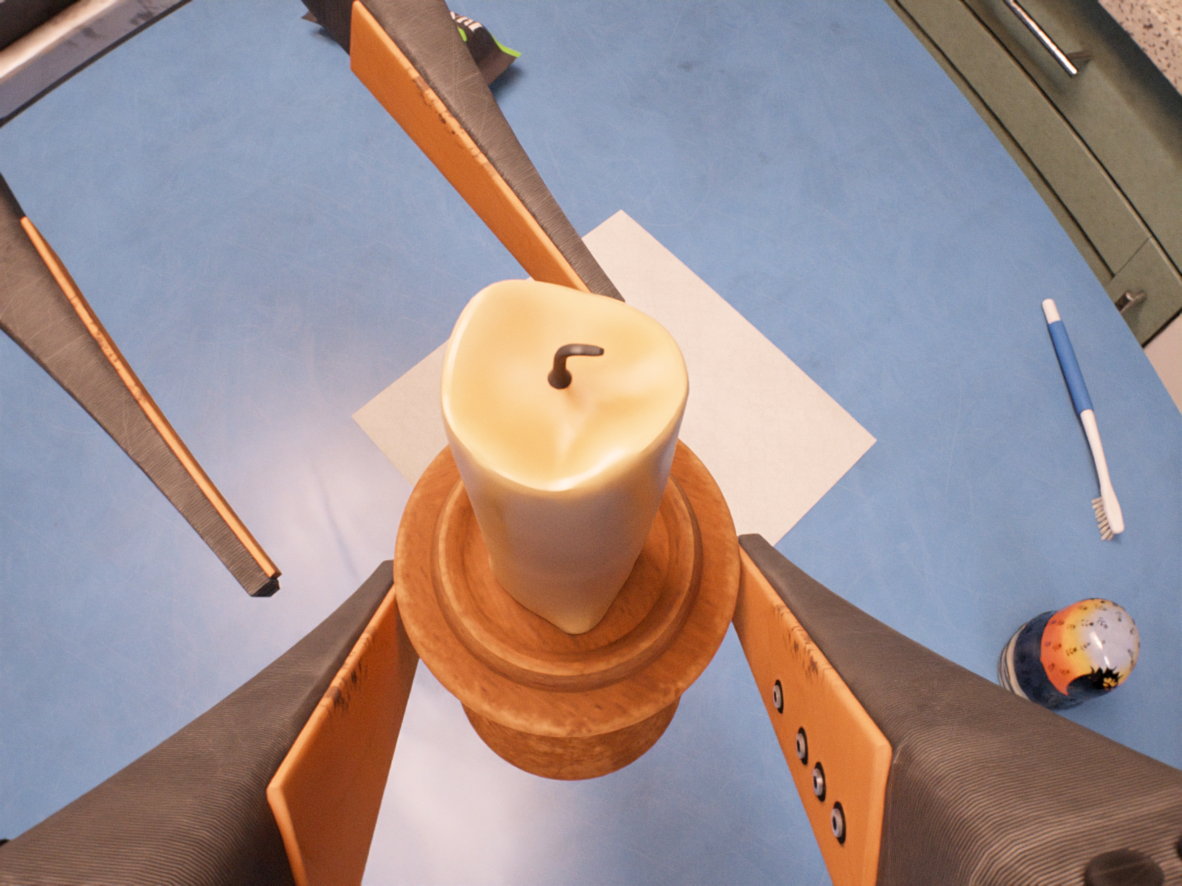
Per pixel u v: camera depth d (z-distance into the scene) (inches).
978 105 35.68
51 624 20.71
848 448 23.82
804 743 3.22
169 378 23.47
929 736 2.33
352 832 2.99
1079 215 32.45
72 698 20.07
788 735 3.53
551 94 27.89
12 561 21.22
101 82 27.56
